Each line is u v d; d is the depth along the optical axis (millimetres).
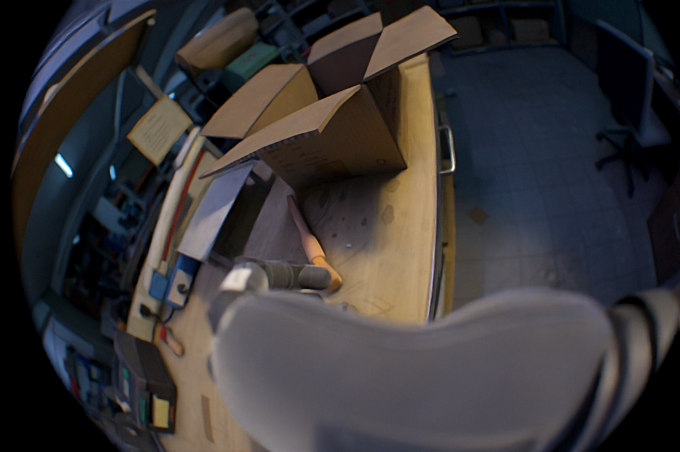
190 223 458
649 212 374
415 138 345
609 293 437
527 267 794
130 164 4490
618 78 320
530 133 1167
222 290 52
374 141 285
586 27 755
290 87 430
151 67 2232
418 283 213
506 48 1913
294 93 440
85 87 171
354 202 326
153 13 245
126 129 2869
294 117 218
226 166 201
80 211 1763
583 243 661
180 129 601
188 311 374
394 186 307
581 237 682
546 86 1291
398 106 332
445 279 752
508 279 818
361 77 497
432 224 246
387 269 240
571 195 815
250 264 85
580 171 832
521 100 1360
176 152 4570
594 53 855
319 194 376
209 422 171
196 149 478
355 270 258
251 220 440
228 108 369
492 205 1069
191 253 359
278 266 103
